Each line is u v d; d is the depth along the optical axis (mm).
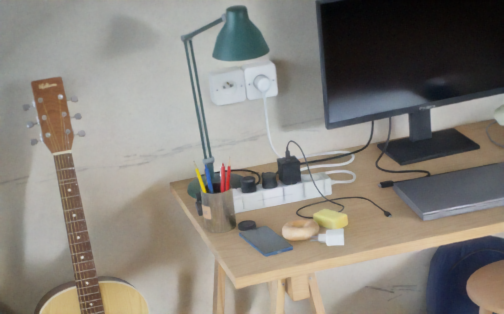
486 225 3333
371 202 3520
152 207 3848
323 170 3747
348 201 3543
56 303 3600
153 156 3794
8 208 3742
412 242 3296
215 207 3416
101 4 3607
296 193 3567
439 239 3312
